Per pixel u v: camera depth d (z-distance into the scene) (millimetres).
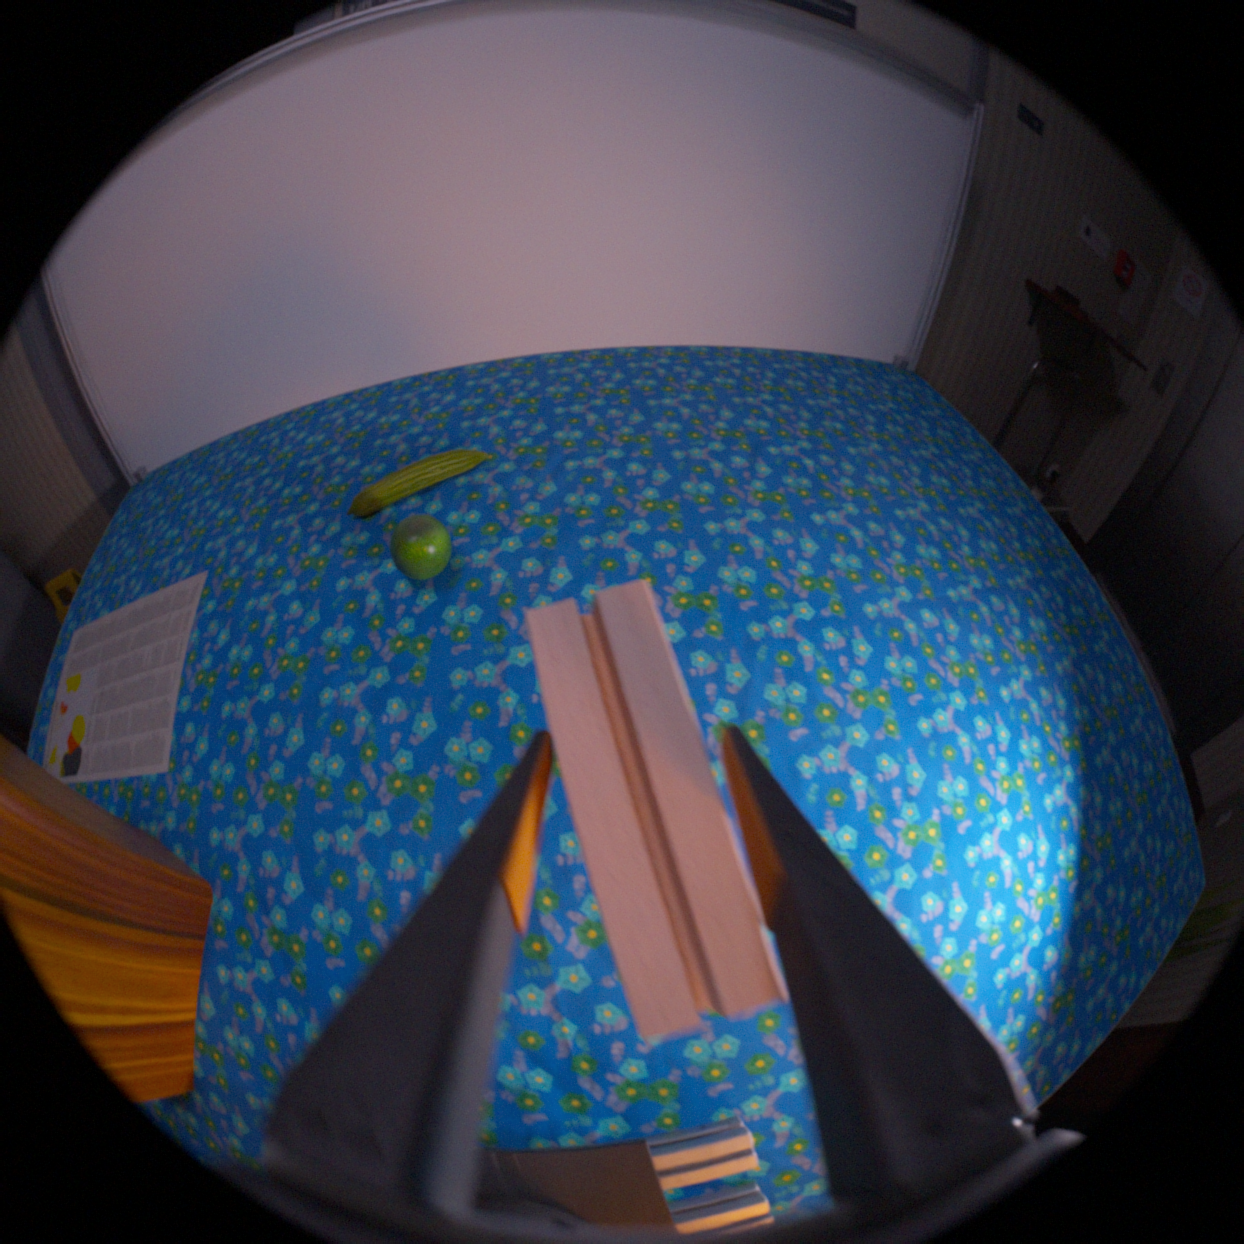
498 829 86
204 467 636
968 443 730
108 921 133
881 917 57
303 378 680
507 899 75
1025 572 539
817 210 594
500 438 630
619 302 737
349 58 196
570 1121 211
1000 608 496
